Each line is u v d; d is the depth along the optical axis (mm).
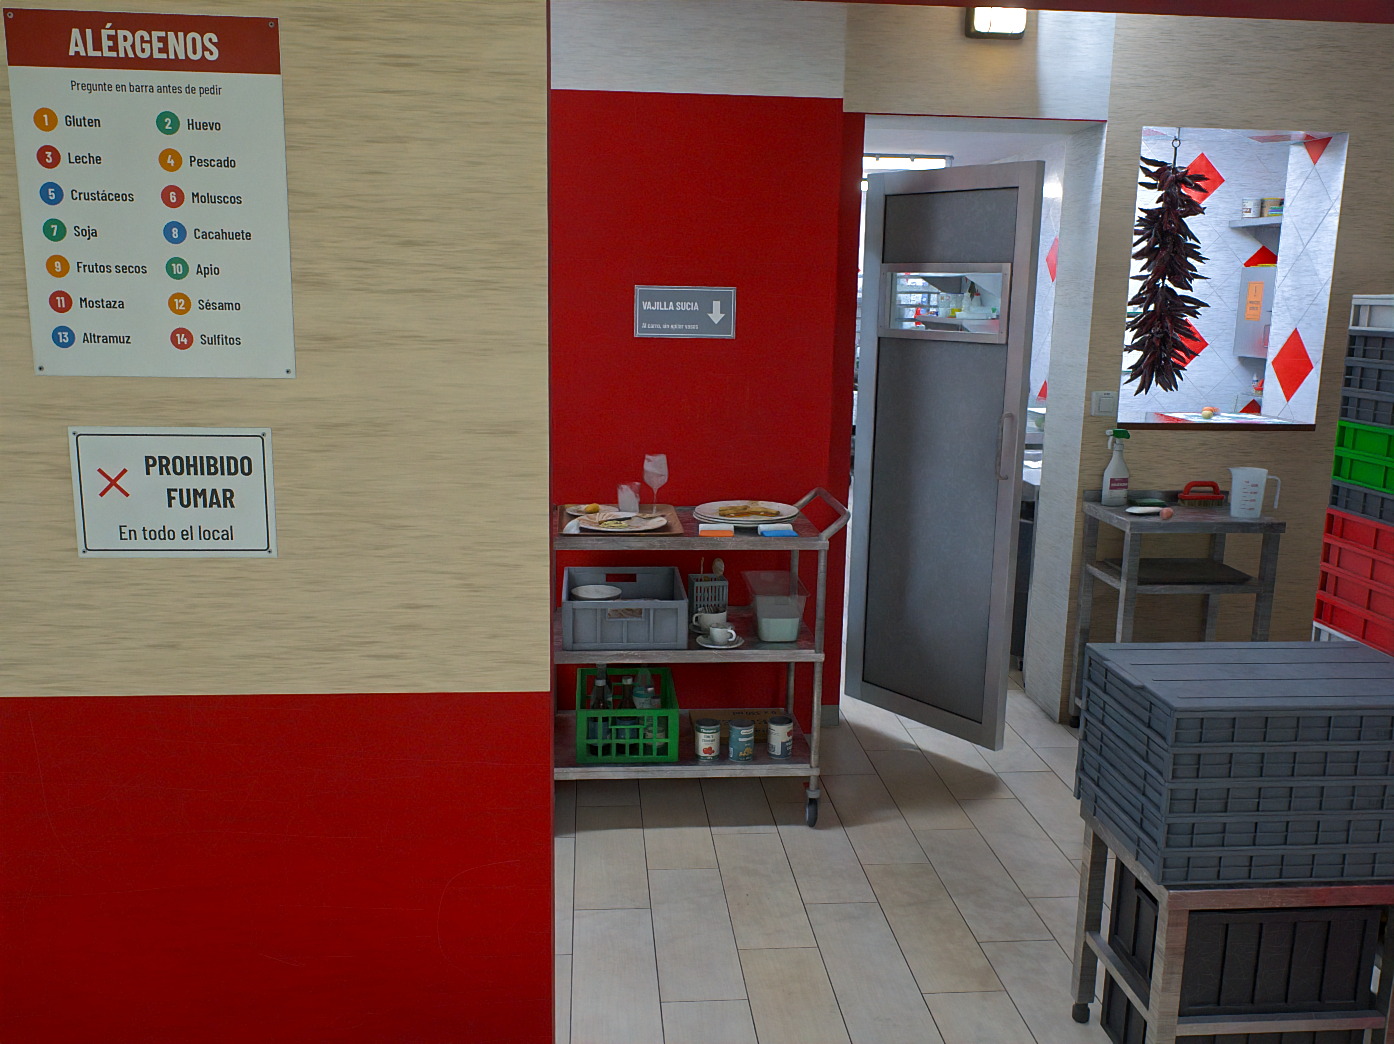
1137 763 2328
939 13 4016
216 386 1357
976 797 3876
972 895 3246
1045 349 7441
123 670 1411
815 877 3330
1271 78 4149
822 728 4460
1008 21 3942
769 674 4115
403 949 1509
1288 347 4573
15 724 1413
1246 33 4112
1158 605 4496
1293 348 4540
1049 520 4646
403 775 1465
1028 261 3736
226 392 1359
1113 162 4160
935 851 3497
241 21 1281
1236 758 2200
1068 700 4541
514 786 1479
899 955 2947
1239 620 4535
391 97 1312
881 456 4324
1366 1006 2372
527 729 1466
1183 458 4392
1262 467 4424
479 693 1452
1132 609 4066
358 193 1329
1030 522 4958
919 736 4398
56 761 1425
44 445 1353
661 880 3297
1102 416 4335
